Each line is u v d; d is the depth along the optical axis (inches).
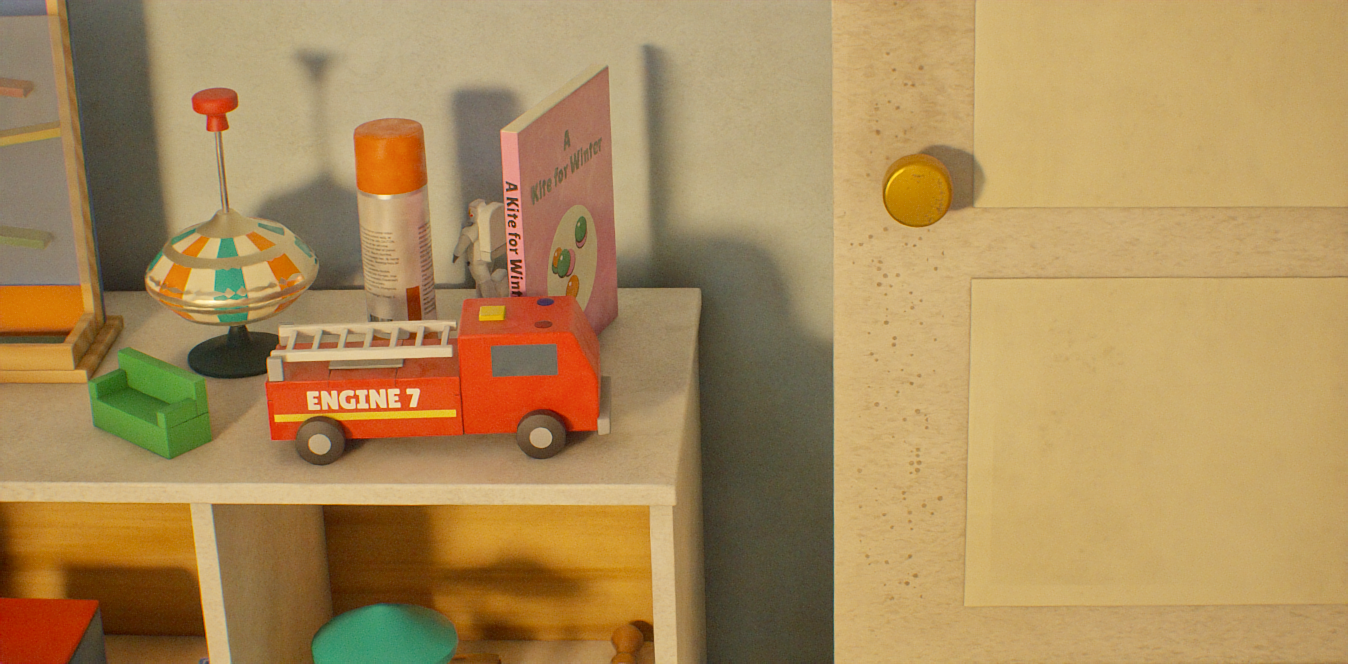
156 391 78.09
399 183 80.04
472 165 87.60
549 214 79.20
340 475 75.24
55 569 94.00
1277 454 80.39
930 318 79.34
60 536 93.41
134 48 86.61
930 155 77.18
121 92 87.29
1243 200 77.00
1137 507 81.45
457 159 87.55
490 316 75.70
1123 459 80.79
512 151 76.50
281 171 88.12
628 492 74.17
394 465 75.76
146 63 86.81
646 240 88.33
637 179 87.44
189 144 87.92
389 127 80.41
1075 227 77.82
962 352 79.74
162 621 94.61
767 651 94.69
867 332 79.67
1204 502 81.23
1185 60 75.34
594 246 82.95
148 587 94.05
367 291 82.12
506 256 88.90
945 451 81.17
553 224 79.59
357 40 86.02
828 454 91.23
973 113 76.55
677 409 78.80
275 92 86.96
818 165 86.83
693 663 85.13
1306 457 80.37
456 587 93.18
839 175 77.62
